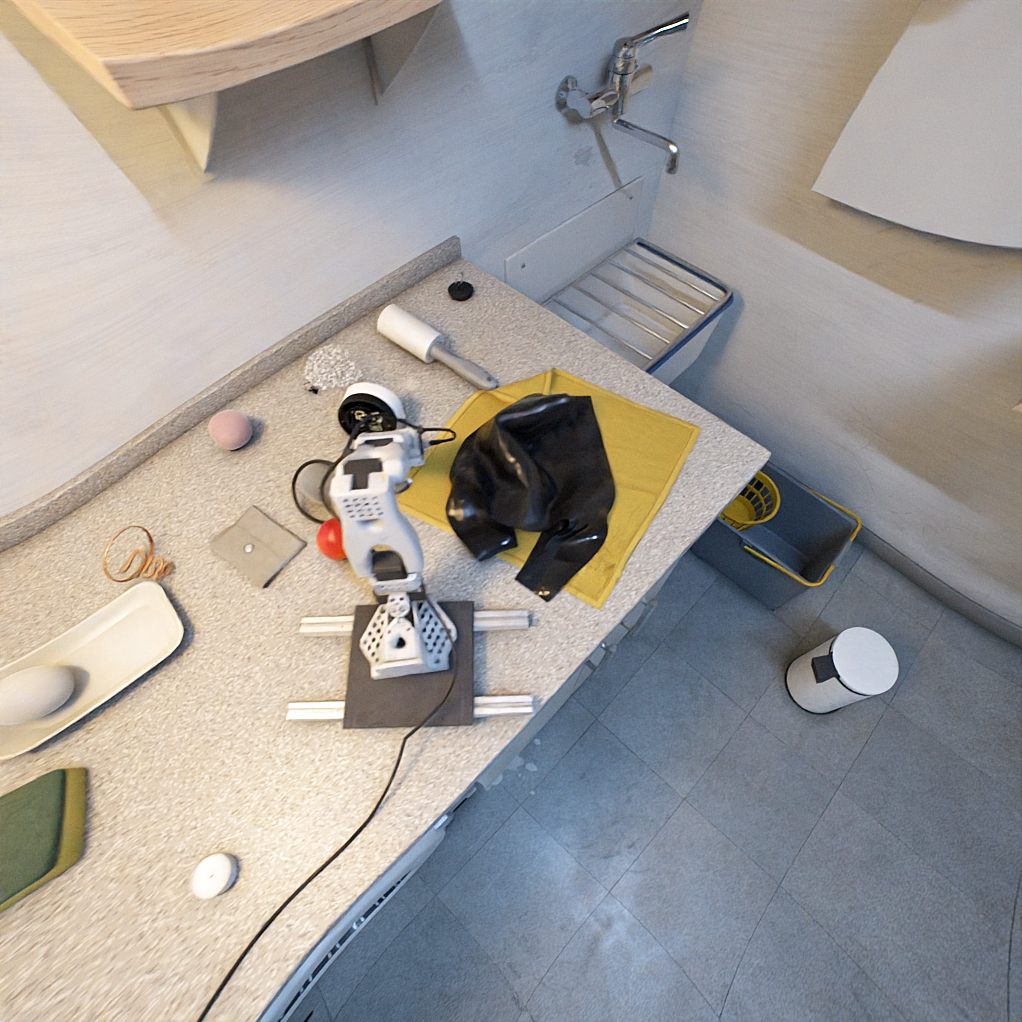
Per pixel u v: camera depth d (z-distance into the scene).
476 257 1.105
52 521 0.757
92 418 0.726
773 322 1.464
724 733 1.456
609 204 1.302
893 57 0.882
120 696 0.642
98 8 0.418
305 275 0.843
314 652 0.671
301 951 0.520
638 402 0.863
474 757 0.611
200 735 0.621
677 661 1.554
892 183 0.942
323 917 0.533
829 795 1.370
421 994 1.184
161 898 0.545
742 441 0.824
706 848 1.318
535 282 1.290
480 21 0.780
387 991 1.187
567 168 1.126
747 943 1.224
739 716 1.477
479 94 0.849
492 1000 1.177
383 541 0.517
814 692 1.386
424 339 0.862
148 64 0.405
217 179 0.655
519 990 1.184
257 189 0.698
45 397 0.669
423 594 0.603
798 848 1.312
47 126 0.555
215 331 0.789
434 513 0.764
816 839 1.321
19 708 0.589
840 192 0.995
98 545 0.744
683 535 0.746
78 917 0.546
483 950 1.218
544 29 0.866
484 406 0.859
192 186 0.640
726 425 0.839
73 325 0.642
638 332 1.584
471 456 0.798
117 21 0.416
